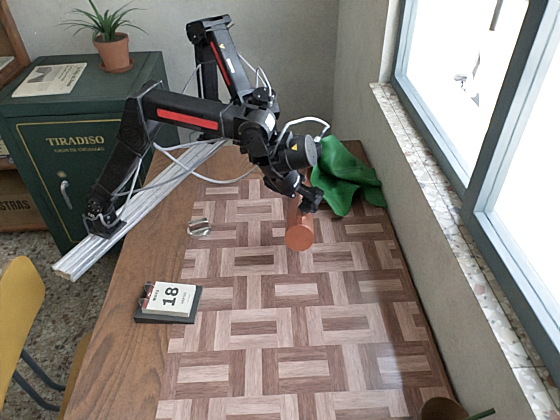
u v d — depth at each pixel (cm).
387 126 116.6
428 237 89.6
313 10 183.5
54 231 192.3
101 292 193.7
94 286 196.5
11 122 156.8
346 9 166.4
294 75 202.0
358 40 147.7
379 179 127.8
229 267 102.7
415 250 98.2
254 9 182.4
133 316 92.6
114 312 93.6
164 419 75.2
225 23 112.5
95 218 101.9
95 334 89.4
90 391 79.7
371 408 75.6
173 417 75.4
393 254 104.4
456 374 78.6
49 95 157.1
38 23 182.9
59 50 190.5
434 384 78.6
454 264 77.3
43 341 174.6
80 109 154.4
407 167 101.2
